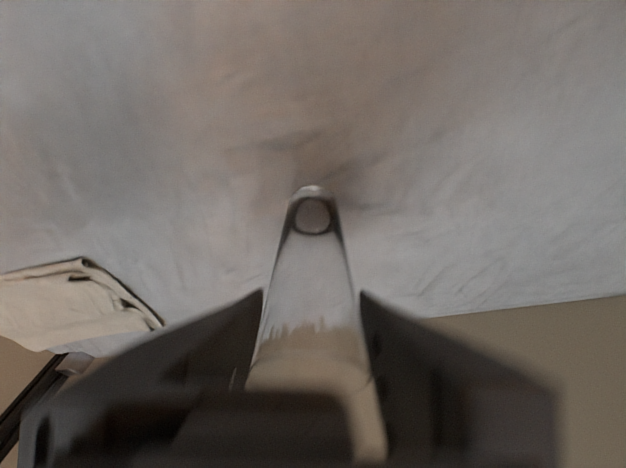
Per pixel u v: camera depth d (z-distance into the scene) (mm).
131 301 358
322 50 160
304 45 158
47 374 463
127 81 175
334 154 206
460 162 207
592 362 274
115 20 153
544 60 160
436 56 160
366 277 312
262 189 231
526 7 144
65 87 179
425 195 229
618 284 305
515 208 236
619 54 157
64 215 259
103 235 277
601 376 263
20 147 211
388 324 80
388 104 179
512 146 197
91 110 189
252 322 103
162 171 221
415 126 189
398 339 72
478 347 60
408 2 144
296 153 206
